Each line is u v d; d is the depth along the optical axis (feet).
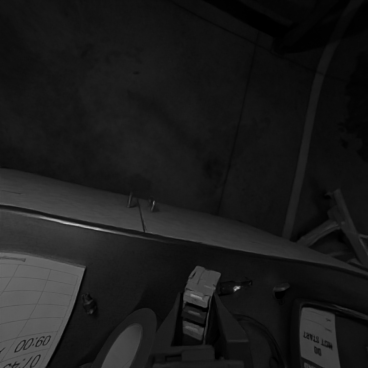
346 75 5.253
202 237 1.568
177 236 1.390
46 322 1.030
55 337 1.042
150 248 1.177
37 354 1.031
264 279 1.366
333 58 5.144
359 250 3.315
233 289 1.289
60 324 1.044
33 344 1.025
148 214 2.059
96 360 1.027
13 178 2.178
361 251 3.299
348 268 1.754
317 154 5.107
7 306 0.994
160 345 0.602
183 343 1.235
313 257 1.833
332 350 1.465
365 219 5.521
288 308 1.422
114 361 1.006
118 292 1.137
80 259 1.086
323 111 5.138
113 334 1.087
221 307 0.728
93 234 1.101
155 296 1.188
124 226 1.307
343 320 1.508
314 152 5.081
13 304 0.998
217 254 1.278
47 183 2.518
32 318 1.016
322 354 1.448
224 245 1.476
